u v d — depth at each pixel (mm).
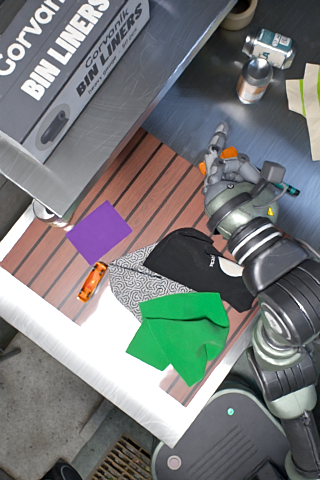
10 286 999
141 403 979
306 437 823
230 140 1023
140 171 1017
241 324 990
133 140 1022
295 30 1043
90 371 984
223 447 1543
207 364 984
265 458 1540
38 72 477
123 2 483
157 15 576
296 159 1019
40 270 1000
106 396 980
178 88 1033
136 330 990
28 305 995
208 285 992
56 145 558
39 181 560
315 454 840
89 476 1787
